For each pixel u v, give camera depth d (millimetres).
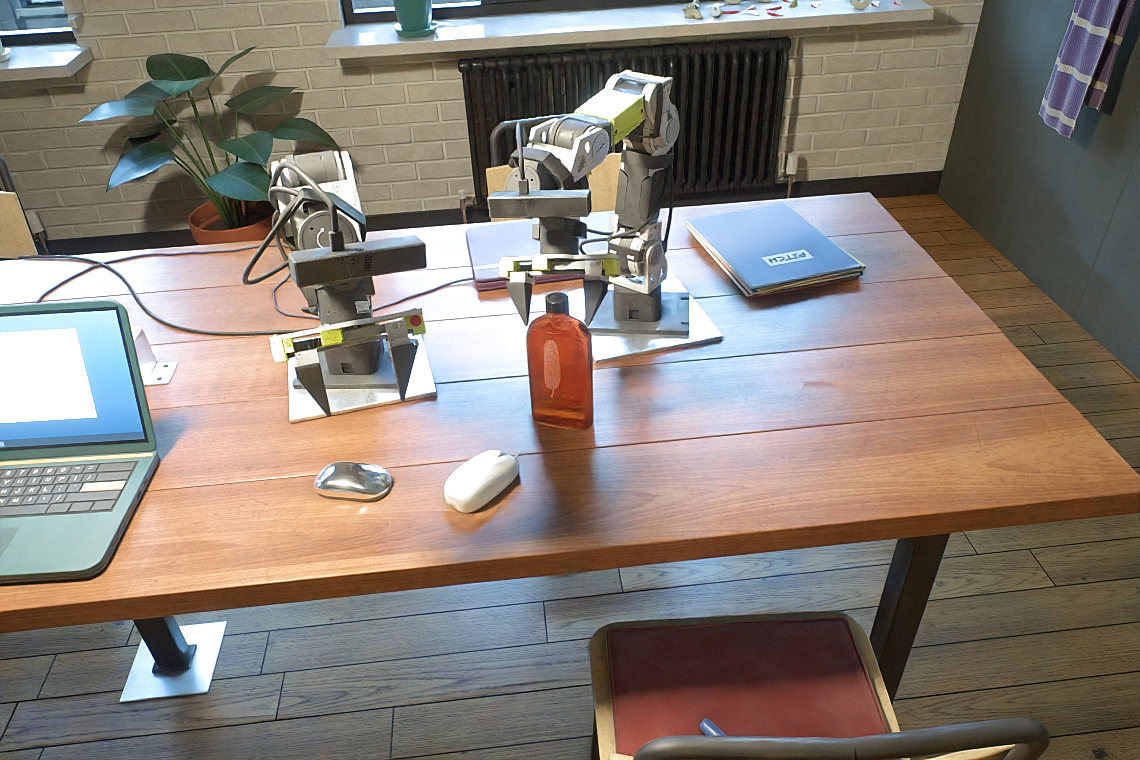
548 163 1083
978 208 3239
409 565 1039
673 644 1260
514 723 1674
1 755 1658
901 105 3321
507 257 1174
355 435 1244
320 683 1763
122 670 1806
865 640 1270
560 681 1746
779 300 1505
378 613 1903
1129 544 1985
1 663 1831
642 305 1413
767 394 1288
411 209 3366
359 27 2959
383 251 789
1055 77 2547
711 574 1958
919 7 2903
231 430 1264
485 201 3260
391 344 914
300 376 886
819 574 1947
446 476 1166
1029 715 1648
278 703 1729
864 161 3447
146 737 1678
